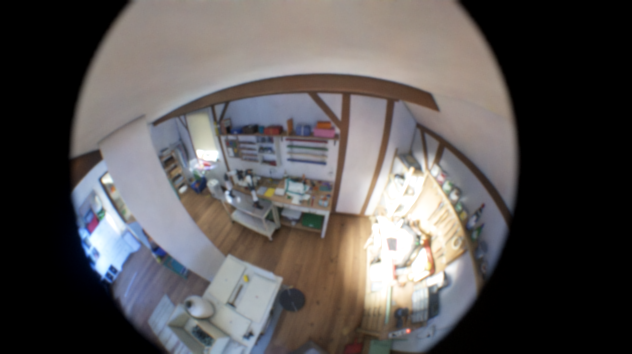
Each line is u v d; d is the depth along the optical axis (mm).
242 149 2541
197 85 560
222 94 1190
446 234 519
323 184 2152
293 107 1924
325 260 1832
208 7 64
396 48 184
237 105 2180
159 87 267
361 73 689
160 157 2506
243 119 2287
